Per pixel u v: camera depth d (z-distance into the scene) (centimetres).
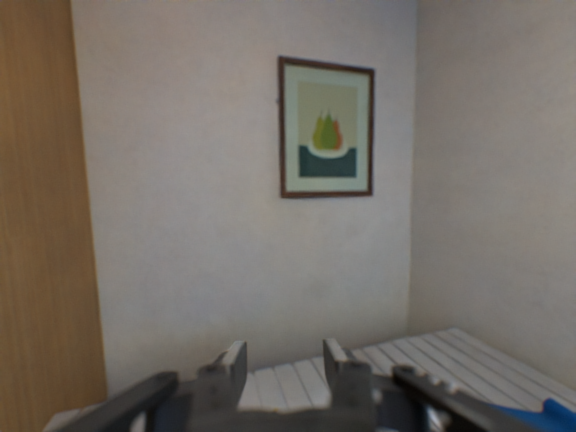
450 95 99.6
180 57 89.0
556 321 71.0
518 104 77.6
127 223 89.2
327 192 106.7
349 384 7.3
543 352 74.2
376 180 115.7
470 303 95.3
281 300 108.2
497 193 84.5
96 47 82.0
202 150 93.9
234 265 101.2
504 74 80.9
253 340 106.4
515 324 81.0
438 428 50.5
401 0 110.8
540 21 71.6
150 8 85.2
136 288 92.0
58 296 66.6
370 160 111.0
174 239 94.0
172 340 97.2
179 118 90.7
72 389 70.9
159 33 86.6
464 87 93.9
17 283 53.3
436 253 109.2
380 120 113.4
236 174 98.1
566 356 69.3
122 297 91.0
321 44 102.7
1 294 49.3
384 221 119.0
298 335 112.0
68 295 71.0
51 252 64.6
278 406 56.0
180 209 93.6
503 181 82.6
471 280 94.5
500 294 84.9
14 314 52.2
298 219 106.9
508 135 80.6
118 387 93.4
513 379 62.8
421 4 111.2
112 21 82.6
